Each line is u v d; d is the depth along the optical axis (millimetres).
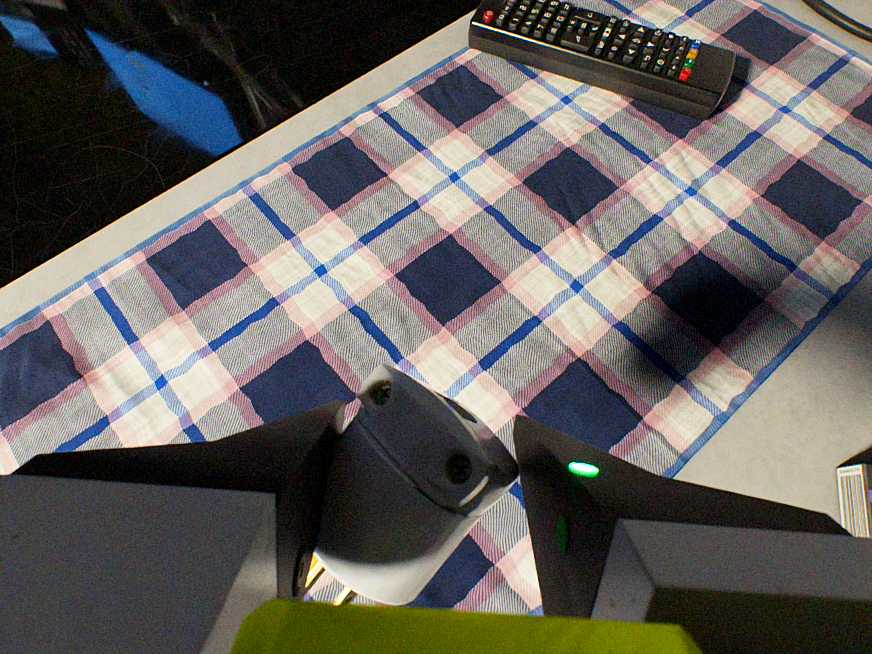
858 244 266
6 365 243
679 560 57
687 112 301
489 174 288
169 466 69
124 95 320
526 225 273
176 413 232
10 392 237
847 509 208
